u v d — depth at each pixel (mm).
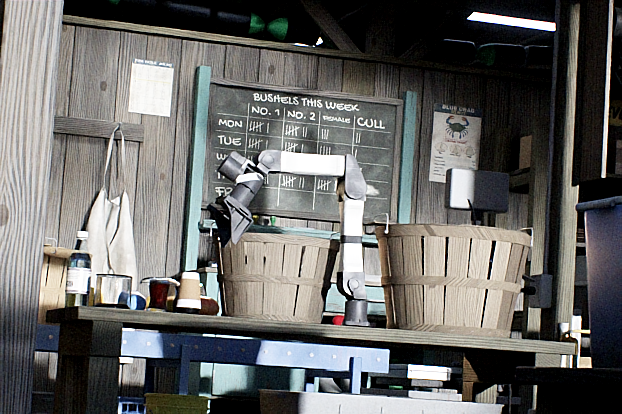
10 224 3999
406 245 4691
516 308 9115
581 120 6304
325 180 8801
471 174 6540
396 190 8906
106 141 8495
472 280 4644
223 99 8666
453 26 9178
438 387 6550
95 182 8461
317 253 4602
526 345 4617
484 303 4785
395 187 8906
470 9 9205
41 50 4056
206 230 8618
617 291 2723
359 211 4574
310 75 8859
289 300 4576
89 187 8450
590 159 6210
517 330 9106
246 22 8907
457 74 9119
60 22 4077
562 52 6315
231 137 8663
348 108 8873
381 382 6829
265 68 8785
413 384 6518
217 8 8883
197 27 12888
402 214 8874
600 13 6242
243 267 4583
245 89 8707
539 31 10800
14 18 4042
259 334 4579
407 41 9182
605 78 6155
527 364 4670
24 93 4035
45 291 6113
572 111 6294
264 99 8734
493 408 4635
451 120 9084
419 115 9032
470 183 6535
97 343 4257
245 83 8697
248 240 4568
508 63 9382
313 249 4591
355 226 4572
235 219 4446
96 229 8331
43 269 6105
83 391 4288
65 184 8414
